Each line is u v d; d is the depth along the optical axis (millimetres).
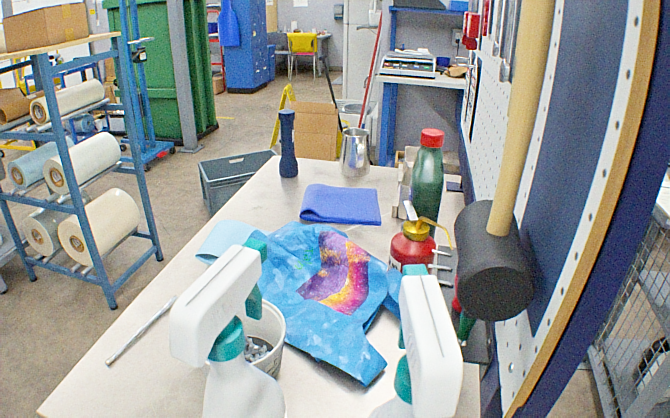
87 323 1718
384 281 586
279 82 6597
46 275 2019
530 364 234
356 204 883
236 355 267
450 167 2697
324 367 503
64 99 1504
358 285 616
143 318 575
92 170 1703
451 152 2903
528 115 216
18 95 1805
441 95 2849
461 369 195
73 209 1551
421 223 629
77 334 1650
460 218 306
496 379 304
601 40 172
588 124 192
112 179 3172
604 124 171
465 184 711
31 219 1757
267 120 4582
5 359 1459
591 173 185
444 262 467
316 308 581
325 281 657
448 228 806
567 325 226
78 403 429
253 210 875
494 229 259
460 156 847
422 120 2980
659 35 137
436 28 2629
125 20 2832
